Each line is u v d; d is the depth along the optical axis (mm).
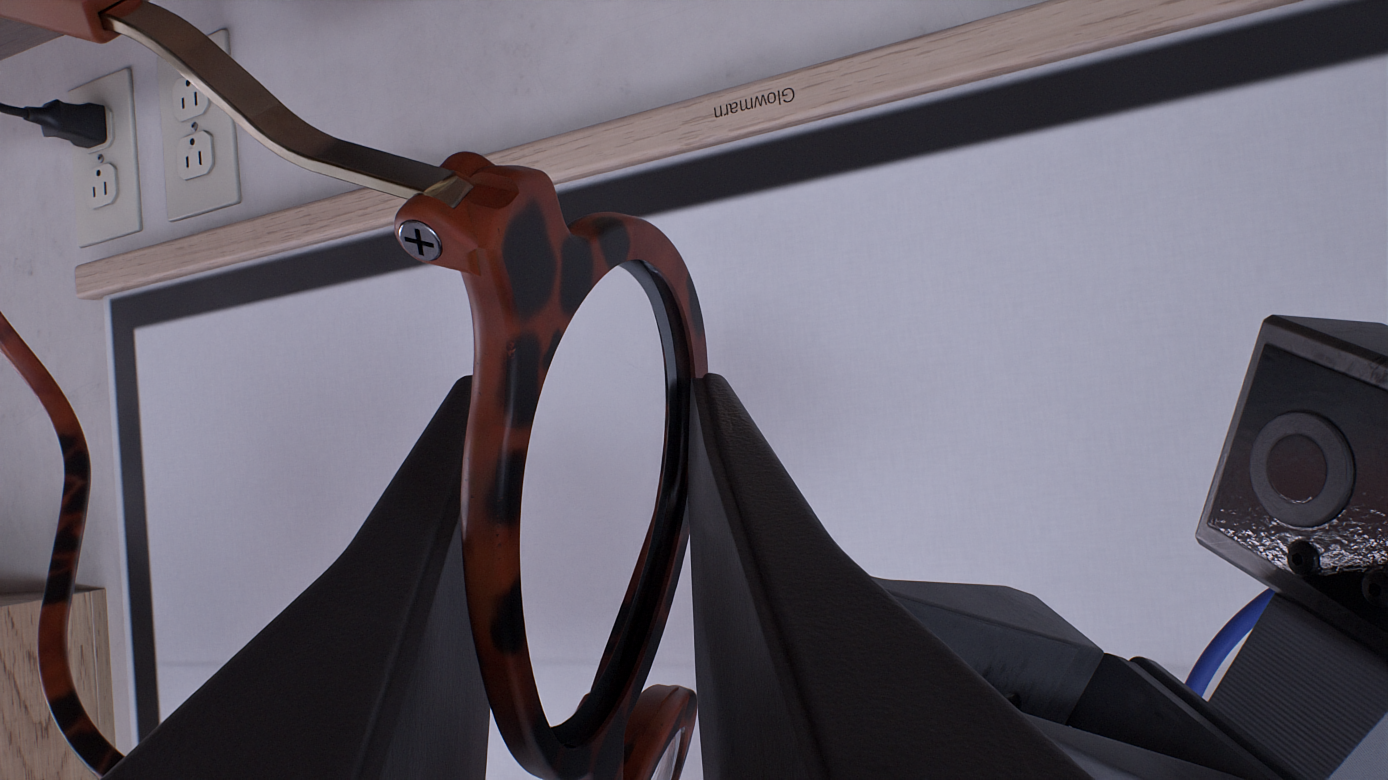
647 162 567
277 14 725
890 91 497
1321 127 421
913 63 491
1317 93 422
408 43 670
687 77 575
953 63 482
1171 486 445
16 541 860
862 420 509
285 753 59
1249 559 210
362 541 76
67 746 769
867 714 62
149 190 787
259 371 706
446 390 631
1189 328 443
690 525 104
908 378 499
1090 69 462
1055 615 211
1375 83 413
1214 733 184
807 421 522
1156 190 449
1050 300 469
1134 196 453
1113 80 457
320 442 679
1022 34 468
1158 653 447
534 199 71
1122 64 456
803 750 60
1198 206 441
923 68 489
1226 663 434
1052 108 469
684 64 576
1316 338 200
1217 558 437
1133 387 452
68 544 214
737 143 542
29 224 857
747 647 75
